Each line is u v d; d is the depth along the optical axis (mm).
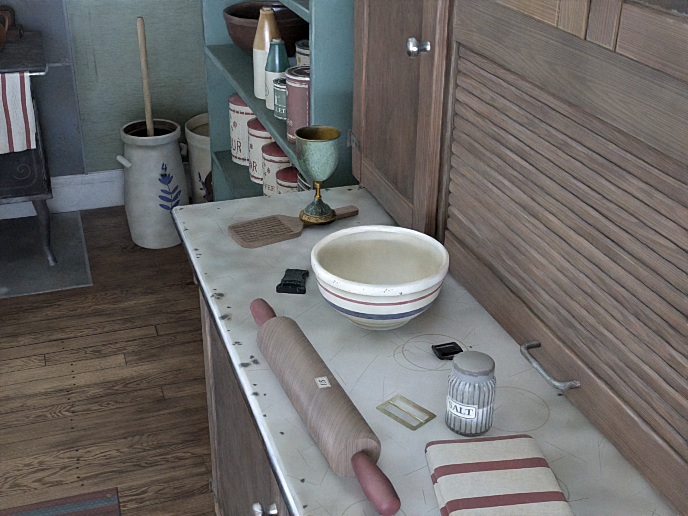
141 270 3127
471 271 1274
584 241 995
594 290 985
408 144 1393
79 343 2705
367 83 1532
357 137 1599
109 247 3284
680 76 766
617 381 968
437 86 1259
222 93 2801
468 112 1221
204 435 2320
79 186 3533
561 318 1061
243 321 1220
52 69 3317
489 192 1194
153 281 3056
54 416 2385
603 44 863
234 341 1175
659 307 879
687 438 866
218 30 2711
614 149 916
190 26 3415
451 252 1332
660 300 880
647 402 920
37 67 2778
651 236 876
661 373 891
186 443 2291
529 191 1092
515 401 1063
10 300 2931
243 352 1152
